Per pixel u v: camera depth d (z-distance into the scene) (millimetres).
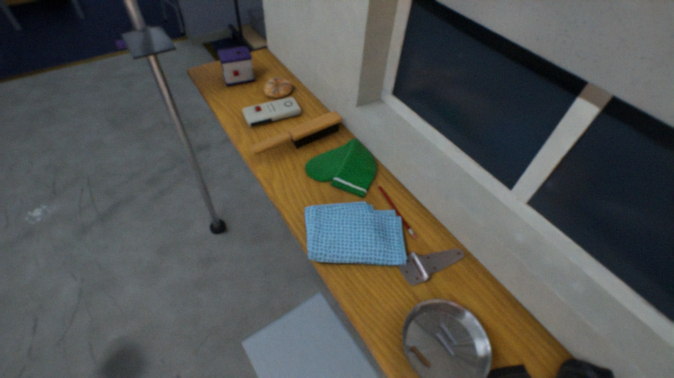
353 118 935
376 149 898
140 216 1794
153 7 3368
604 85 407
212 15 2862
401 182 860
